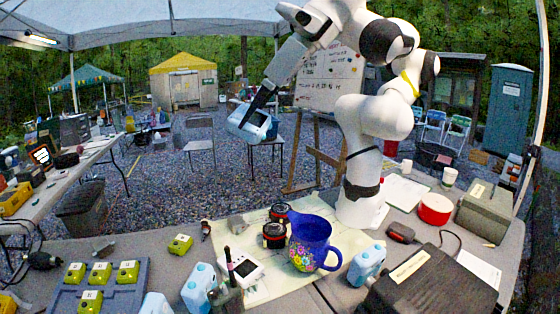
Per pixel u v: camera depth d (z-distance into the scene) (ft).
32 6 2.379
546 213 2.420
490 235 1.256
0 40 1.696
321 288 1.274
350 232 1.833
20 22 2.281
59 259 1.080
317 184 7.757
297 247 1.318
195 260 1.526
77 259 1.244
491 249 1.165
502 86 8.538
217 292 0.905
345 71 4.557
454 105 13.690
